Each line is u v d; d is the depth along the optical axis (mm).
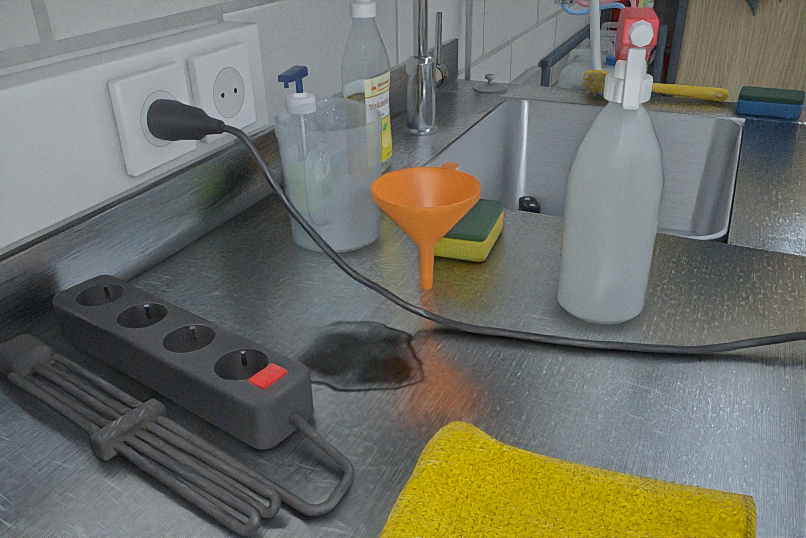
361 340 608
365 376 563
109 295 621
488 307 653
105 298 625
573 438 497
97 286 617
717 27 2473
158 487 463
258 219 838
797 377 555
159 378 534
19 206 544
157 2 696
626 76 518
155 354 525
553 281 695
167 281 707
